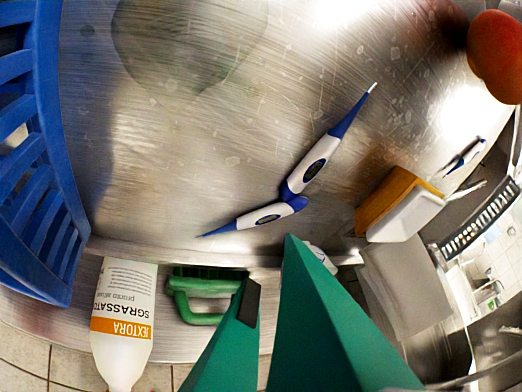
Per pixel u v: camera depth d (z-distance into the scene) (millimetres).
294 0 67
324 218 220
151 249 224
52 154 96
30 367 107
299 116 122
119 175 144
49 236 111
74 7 51
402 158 158
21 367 97
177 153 136
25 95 59
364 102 114
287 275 54
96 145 120
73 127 106
